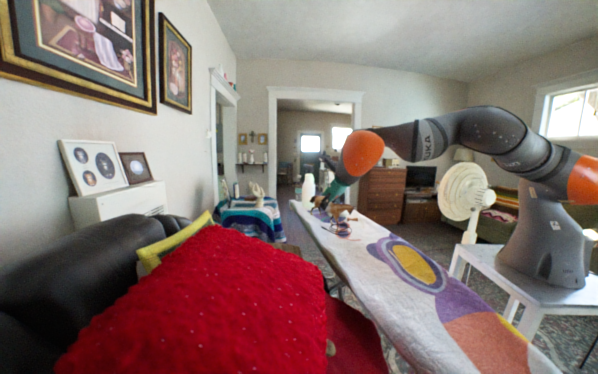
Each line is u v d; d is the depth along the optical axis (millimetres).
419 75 3012
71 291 269
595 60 1539
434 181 3240
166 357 184
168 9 1036
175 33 1102
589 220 1497
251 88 2856
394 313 392
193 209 1543
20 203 424
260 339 244
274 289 346
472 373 252
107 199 601
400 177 2896
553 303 399
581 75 1629
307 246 2394
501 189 2409
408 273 539
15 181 414
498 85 2585
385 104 3066
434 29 1834
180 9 1165
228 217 1562
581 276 440
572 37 1598
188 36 1312
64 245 316
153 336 193
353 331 451
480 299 397
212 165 1964
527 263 520
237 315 261
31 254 286
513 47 1931
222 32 2058
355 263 608
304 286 390
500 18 1527
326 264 1985
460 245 744
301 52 2590
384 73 2965
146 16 834
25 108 429
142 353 181
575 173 403
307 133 7039
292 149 7125
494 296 1355
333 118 7026
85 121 606
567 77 1735
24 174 433
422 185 3232
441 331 336
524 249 538
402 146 522
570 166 407
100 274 320
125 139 805
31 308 235
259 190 1774
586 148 1659
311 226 934
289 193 5503
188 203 1456
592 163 389
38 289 240
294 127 6979
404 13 1653
